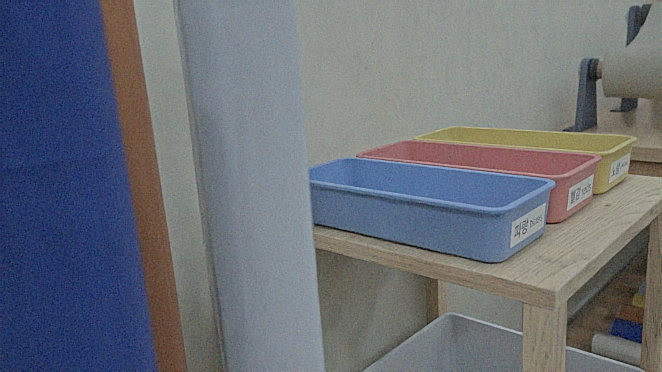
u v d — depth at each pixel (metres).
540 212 0.610
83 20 0.253
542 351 0.528
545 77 1.457
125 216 0.284
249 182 0.348
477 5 1.176
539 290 0.515
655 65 1.285
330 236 0.685
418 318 1.150
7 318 0.254
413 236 0.622
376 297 1.039
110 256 0.271
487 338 1.047
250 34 0.328
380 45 0.964
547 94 1.478
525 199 0.567
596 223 0.662
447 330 1.092
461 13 1.136
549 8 1.427
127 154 0.489
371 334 1.041
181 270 0.728
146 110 0.507
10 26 0.229
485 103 1.248
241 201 0.350
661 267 0.829
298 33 0.826
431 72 1.083
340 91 0.905
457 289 1.253
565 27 1.512
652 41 1.466
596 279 1.942
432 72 1.086
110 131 0.273
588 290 1.895
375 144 0.985
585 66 1.403
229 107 0.337
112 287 0.273
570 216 0.692
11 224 0.245
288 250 0.364
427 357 1.049
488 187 0.681
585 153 0.744
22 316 0.255
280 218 0.357
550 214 0.663
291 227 0.364
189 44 0.342
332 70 0.887
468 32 1.163
